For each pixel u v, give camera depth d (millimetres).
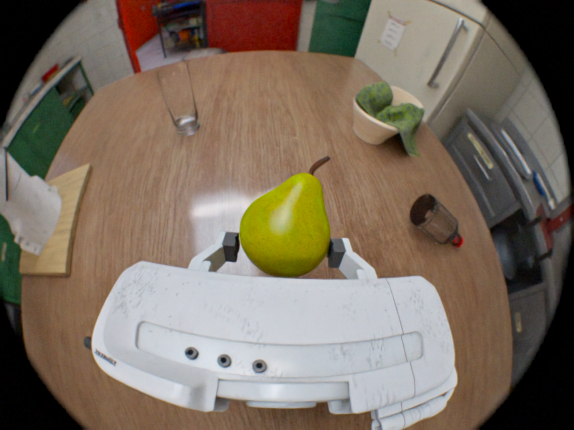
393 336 77
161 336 72
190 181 345
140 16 2231
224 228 310
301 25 1552
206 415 174
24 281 180
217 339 76
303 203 129
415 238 331
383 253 312
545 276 233
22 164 544
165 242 289
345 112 488
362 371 65
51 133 849
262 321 84
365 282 105
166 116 432
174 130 407
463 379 191
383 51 730
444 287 288
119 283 84
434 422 152
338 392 52
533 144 414
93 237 273
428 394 54
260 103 471
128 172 344
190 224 307
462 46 326
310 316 87
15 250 456
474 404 146
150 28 2881
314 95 514
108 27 849
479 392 160
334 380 61
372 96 435
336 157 401
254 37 1558
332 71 624
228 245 135
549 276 206
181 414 167
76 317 199
